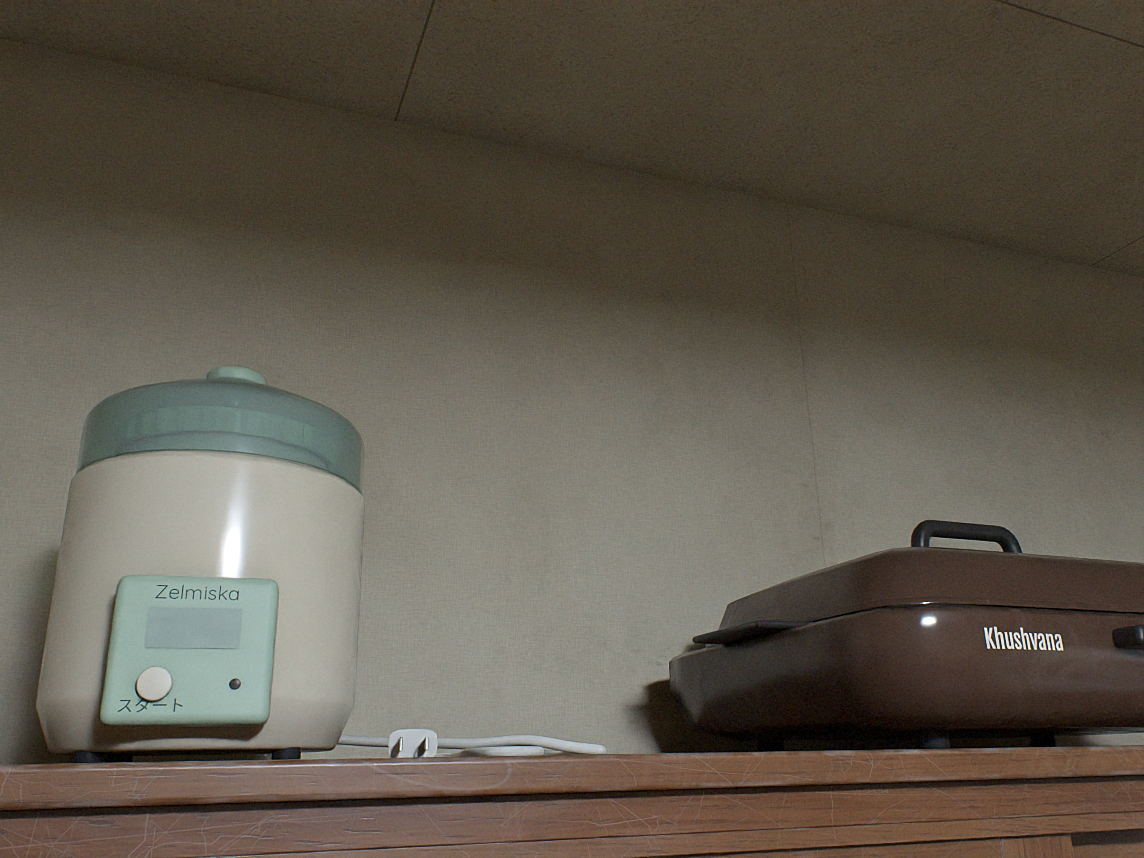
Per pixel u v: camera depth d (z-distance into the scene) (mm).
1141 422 1201
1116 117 967
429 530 831
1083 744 1011
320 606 512
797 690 634
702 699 744
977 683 562
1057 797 550
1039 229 1169
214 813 397
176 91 876
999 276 1192
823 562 966
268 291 847
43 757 680
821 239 1104
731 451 969
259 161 884
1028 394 1145
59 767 373
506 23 828
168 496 488
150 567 476
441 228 930
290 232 872
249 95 901
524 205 973
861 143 999
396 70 881
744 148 1003
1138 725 639
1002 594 621
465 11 814
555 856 441
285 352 836
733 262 1047
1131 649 605
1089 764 550
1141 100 943
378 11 812
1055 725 611
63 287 786
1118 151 1022
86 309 787
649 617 880
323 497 529
